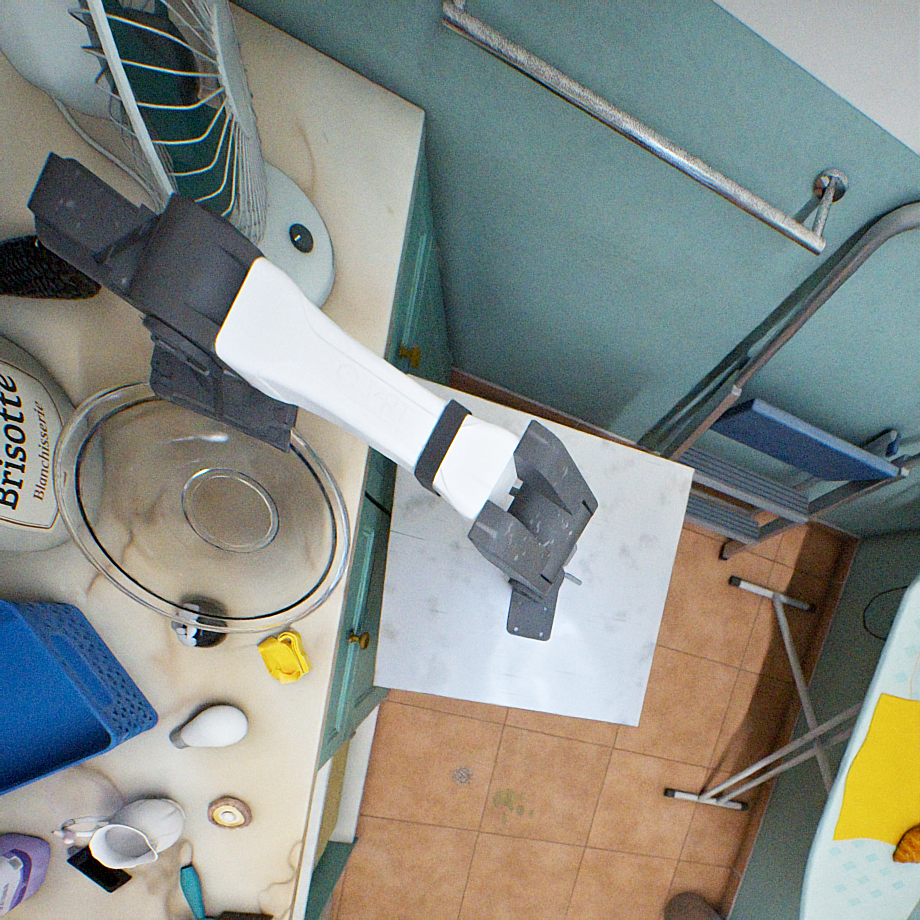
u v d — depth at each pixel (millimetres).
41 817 752
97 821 712
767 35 487
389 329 718
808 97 527
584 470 791
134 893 810
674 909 2099
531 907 2008
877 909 1274
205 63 603
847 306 793
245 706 784
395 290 706
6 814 740
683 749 2005
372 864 1802
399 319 767
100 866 777
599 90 579
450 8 481
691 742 2006
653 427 1444
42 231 331
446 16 483
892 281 723
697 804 2086
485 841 1889
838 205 634
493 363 1332
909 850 1202
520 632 818
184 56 418
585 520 439
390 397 335
